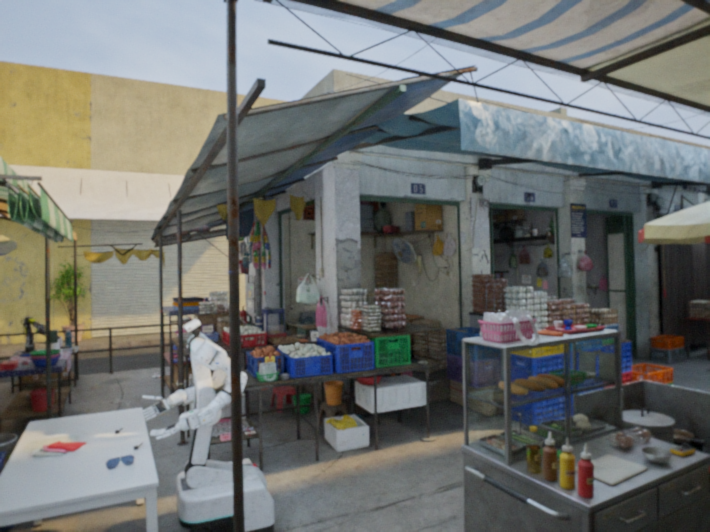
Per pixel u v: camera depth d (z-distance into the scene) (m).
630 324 8.741
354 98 3.050
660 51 2.512
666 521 1.997
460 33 2.473
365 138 4.796
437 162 6.219
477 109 3.365
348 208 5.686
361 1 2.124
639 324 8.637
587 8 2.105
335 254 5.604
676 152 4.556
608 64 2.873
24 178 2.578
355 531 3.162
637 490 1.909
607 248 9.027
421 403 4.866
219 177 3.991
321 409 5.324
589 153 3.919
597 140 3.980
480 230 6.643
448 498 3.590
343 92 2.889
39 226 3.138
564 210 7.648
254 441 4.888
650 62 2.774
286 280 7.789
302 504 3.547
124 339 11.576
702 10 2.163
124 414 3.447
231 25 2.005
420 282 7.725
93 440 2.911
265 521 3.040
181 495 2.931
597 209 8.084
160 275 6.519
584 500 1.818
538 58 2.735
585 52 2.637
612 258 8.937
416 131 4.255
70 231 4.547
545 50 2.627
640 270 8.616
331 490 3.767
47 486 2.272
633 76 3.020
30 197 2.676
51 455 2.650
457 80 2.453
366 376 4.573
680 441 2.737
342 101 3.013
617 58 2.775
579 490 1.852
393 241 7.639
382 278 8.241
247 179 4.500
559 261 7.738
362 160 5.909
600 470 2.048
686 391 2.920
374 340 4.745
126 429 3.115
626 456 2.220
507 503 2.158
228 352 5.251
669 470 2.049
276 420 5.565
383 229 7.981
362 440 4.657
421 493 3.683
